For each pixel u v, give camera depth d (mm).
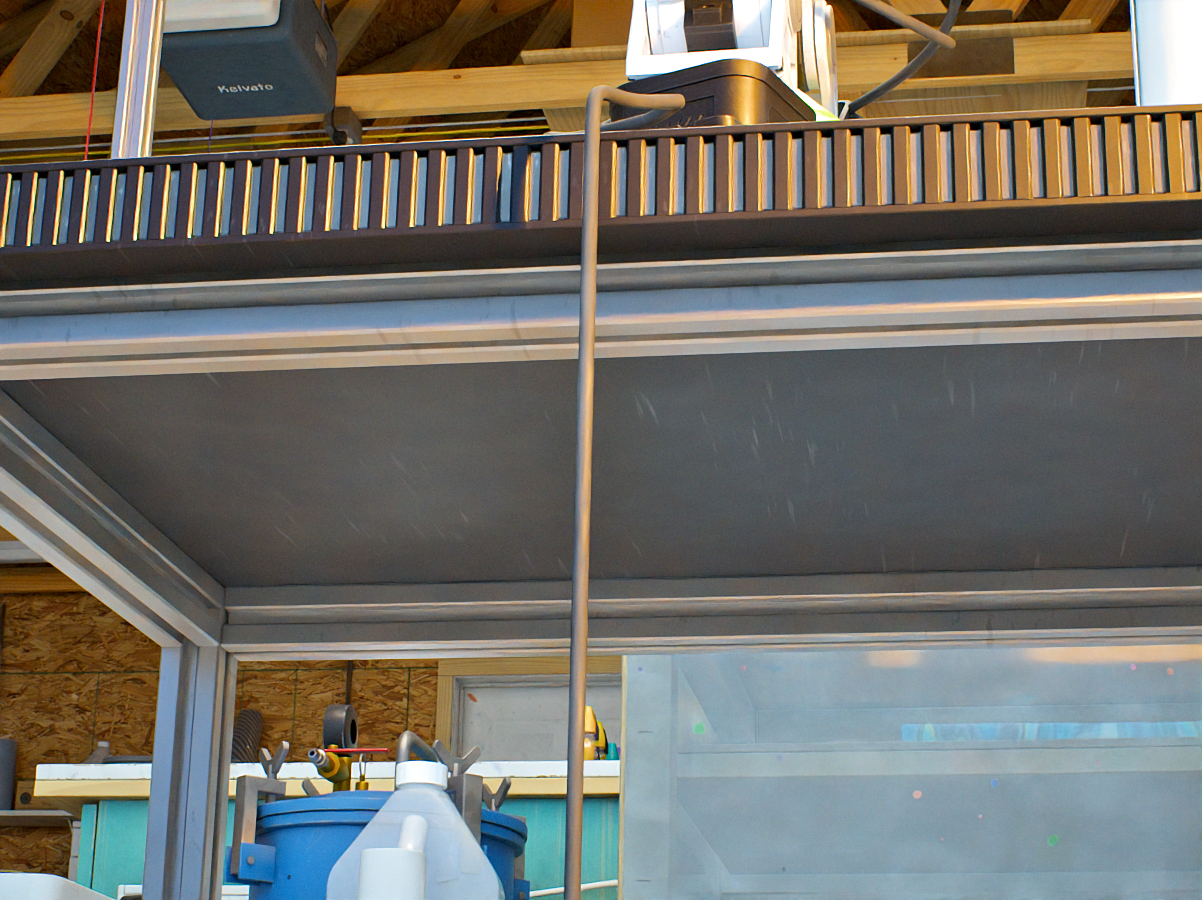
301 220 1022
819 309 1012
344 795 2177
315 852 2126
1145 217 974
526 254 1026
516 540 1485
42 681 8959
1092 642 1526
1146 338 1141
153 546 1467
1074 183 970
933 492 1374
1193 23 1132
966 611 1516
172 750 1571
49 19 6030
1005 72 4873
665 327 1029
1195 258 1003
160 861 1547
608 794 2498
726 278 1034
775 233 999
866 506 1402
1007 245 1008
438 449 1321
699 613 1553
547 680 8700
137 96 1482
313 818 2128
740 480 1361
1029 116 981
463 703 8763
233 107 4505
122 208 1040
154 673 8895
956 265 1019
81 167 1046
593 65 5035
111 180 1042
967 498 1384
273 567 1556
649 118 1058
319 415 1273
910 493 1377
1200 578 1498
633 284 1040
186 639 1601
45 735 8886
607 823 2504
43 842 8751
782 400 1234
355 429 1293
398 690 8718
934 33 1305
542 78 5045
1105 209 968
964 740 1783
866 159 987
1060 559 1498
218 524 1467
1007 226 986
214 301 1070
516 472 1357
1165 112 972
